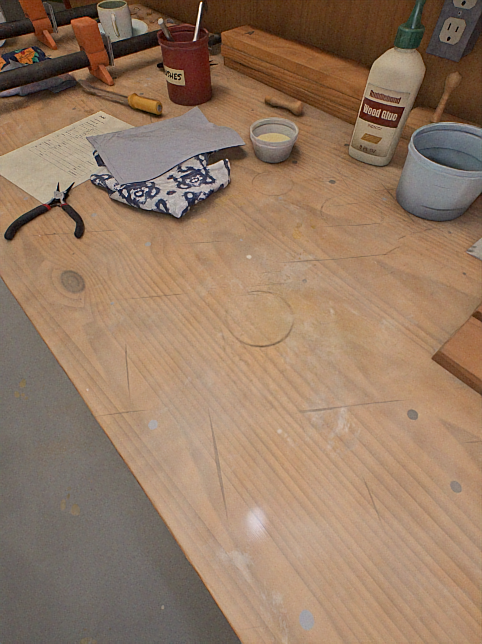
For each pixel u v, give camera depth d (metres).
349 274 0.409
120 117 0.639
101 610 0.858
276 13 0.742
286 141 0.512
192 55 0.599
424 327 0.364
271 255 0.428
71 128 0.613
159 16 0.976
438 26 0.518
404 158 0.553
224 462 0.287
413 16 0.407
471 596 0.237
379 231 0.453
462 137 0.462
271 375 0.333
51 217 0.473
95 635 0.832
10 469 1.047
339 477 0.280
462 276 0.406
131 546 0.931
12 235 0.445
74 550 0.928
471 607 0.234
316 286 0.398
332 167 0.540
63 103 0.671
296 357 0.344
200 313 0.377
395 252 0.430
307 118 0.633
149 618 0.848
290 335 0.359
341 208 0.481
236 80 0.731
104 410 0.314
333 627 0.228
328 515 0.264
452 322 0.368
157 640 0.826
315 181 0.519
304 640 0.225
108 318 0.373
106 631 0.836
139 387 0.326
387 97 0.464
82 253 0.432
